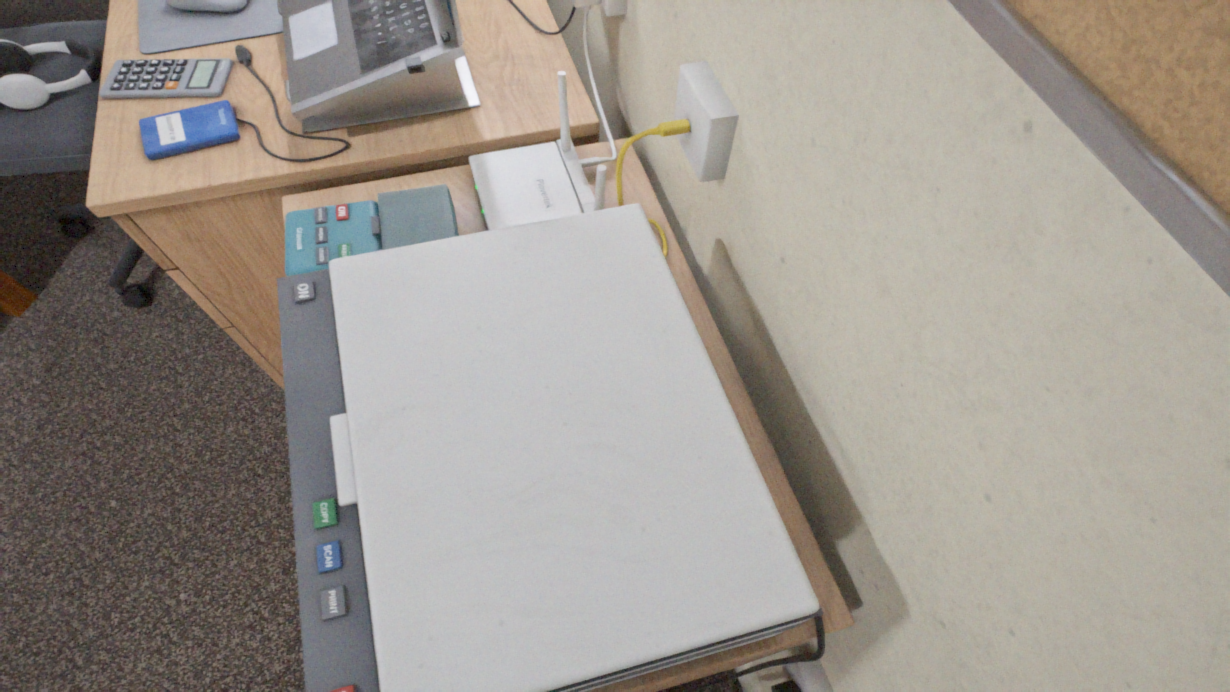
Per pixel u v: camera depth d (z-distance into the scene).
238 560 1.331
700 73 0.658
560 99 0.823
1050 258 0.326
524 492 0.511
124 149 0.895
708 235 0.800
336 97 0.841
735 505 0.509
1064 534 0.365
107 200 0.848
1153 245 0.274
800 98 0.513
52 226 1.761
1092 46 0.264
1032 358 0.354
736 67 0.607
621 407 0.549
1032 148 0.319
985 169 0.351
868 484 0.571
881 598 0.605
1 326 1.600
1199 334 0.266
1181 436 0.285
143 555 1.332
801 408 0.667
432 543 0.489
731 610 0.469
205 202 0.892
